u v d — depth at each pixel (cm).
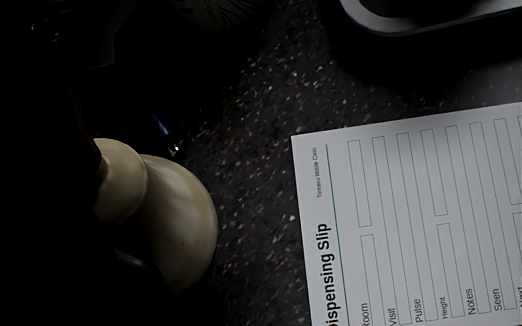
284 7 57.9
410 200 51.9
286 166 53.8
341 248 51.3
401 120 53.8
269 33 57.3
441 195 51.7
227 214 53.1
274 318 50.4
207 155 54.7
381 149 53.2
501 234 50.4
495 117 53.1
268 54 56.7
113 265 38.5
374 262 50.8
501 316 48.7
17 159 28.7
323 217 52.1
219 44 57.4
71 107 42.3
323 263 51.1
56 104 41.4
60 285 33.0
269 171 53.8
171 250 50.6
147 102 55.4
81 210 34.8
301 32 57.0
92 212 36.3
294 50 56.6
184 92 56.5
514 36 55.1
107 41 41.5
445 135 53.1
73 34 41.3
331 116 54.6
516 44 54.9
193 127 55.5
